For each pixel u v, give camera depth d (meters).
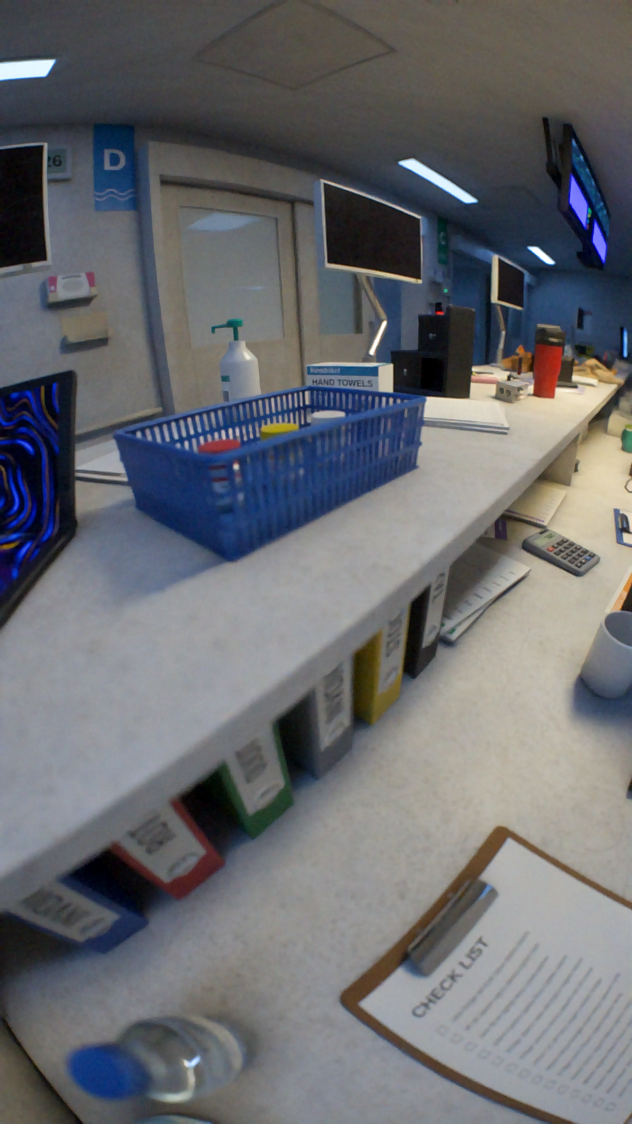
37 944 0.209
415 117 1.460
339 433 0.351
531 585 0.673
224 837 0.338
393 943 0.243
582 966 0.181
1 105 0.661
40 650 0.229
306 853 0.324
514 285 1.690
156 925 0.254
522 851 0.296
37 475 0.369
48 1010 0.149
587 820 0.311
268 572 0.301
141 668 0.217
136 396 2.027
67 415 0.371
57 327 1.573
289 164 2.056
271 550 0.329
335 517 0.376
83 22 0.374
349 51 0.861
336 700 0.357
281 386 2.720
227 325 0.676
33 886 0.119
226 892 0.289
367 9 0.555
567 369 1.244
